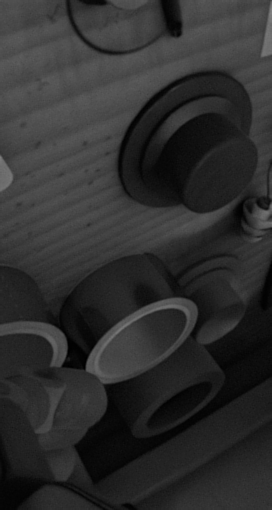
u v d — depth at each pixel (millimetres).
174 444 576
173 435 621
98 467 604
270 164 384
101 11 229
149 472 558
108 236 347
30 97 242
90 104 263
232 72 299
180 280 428
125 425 621
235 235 435
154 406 484
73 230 325
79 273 359
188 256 419
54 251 329
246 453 600
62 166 283
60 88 247
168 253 400
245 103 317
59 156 277
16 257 315
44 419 116
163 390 477
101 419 567
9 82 230
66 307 368
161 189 325
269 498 564
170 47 263
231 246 444
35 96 243
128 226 351
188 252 414
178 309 394
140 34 248
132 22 241
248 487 574
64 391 124
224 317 441
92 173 299
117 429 617
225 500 568
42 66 233
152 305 343
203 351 521
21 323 282
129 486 550
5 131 248
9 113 242
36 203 292
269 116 346
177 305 362
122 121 283
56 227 315
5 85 230
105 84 259
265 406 594
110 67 253
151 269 368
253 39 289
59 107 255
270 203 390
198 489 578
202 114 293
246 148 291
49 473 79
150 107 280
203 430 583
